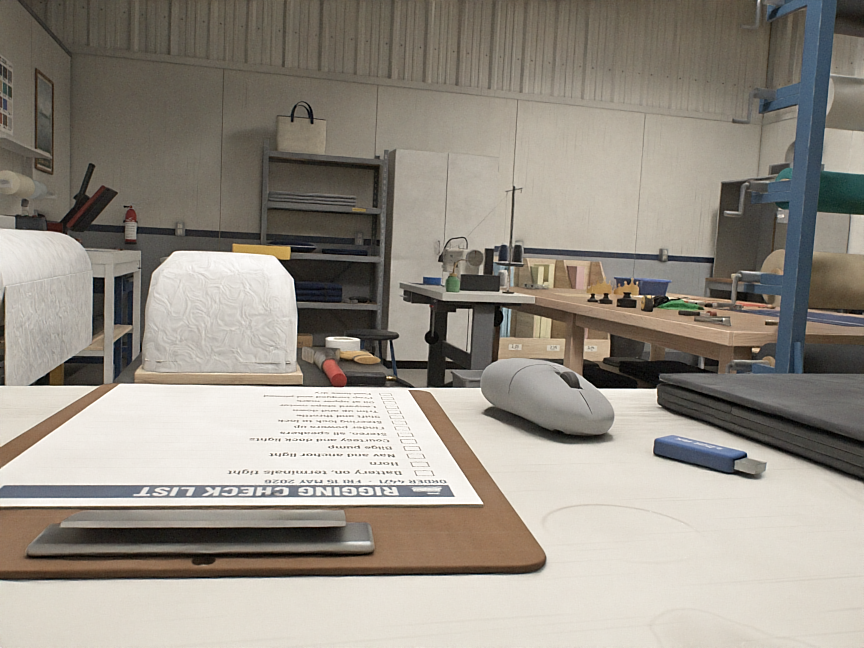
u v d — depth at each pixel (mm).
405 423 451
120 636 202
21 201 4834
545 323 6808
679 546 287
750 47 7554
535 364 487
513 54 6964
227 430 413
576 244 7297
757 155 7682
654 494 351
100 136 6184
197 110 6345
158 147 6300
